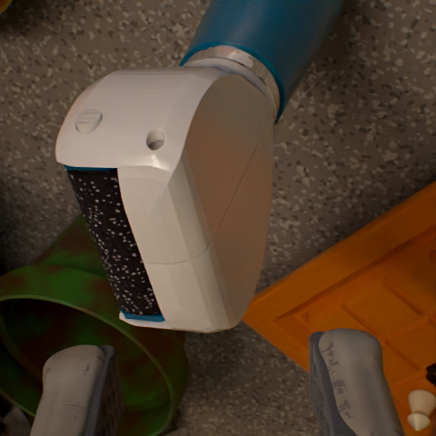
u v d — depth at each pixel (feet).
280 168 1.438
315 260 1.477
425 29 1.202
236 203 0.847
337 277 1.475
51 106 1.499
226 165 0.818
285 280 1.526
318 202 1.461
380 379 0.528
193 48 0.959
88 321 1.695
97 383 0.540
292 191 1.462
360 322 1.534
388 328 1.519
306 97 1.332
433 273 1.405
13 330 1.576
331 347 0.549
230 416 1.940
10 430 2.137
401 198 1.404
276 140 1.403
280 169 1.439
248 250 0.884
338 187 1.427
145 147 0.732
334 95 1.315
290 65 0.973
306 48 1.009
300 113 1.355
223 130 0.807
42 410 0.523
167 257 0.780
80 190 0.775
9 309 1.548
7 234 1.759
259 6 0.983
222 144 0.806
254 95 0.879
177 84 0.768
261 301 1.571
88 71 1.425
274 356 1.758
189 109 0.746
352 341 0.554
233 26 0.959
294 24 0.994
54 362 0.557
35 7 1.374
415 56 1.233
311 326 1.575
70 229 1.549
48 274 1.385
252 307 1.589
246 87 0.857
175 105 0.747
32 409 1.592
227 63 0.917
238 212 0.853
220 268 0.816
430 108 1.280
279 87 0.958
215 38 0.948
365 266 1.445
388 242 1.391
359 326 1.537
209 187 0.783
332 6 1.080
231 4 0.991
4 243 1.780
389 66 1.256
